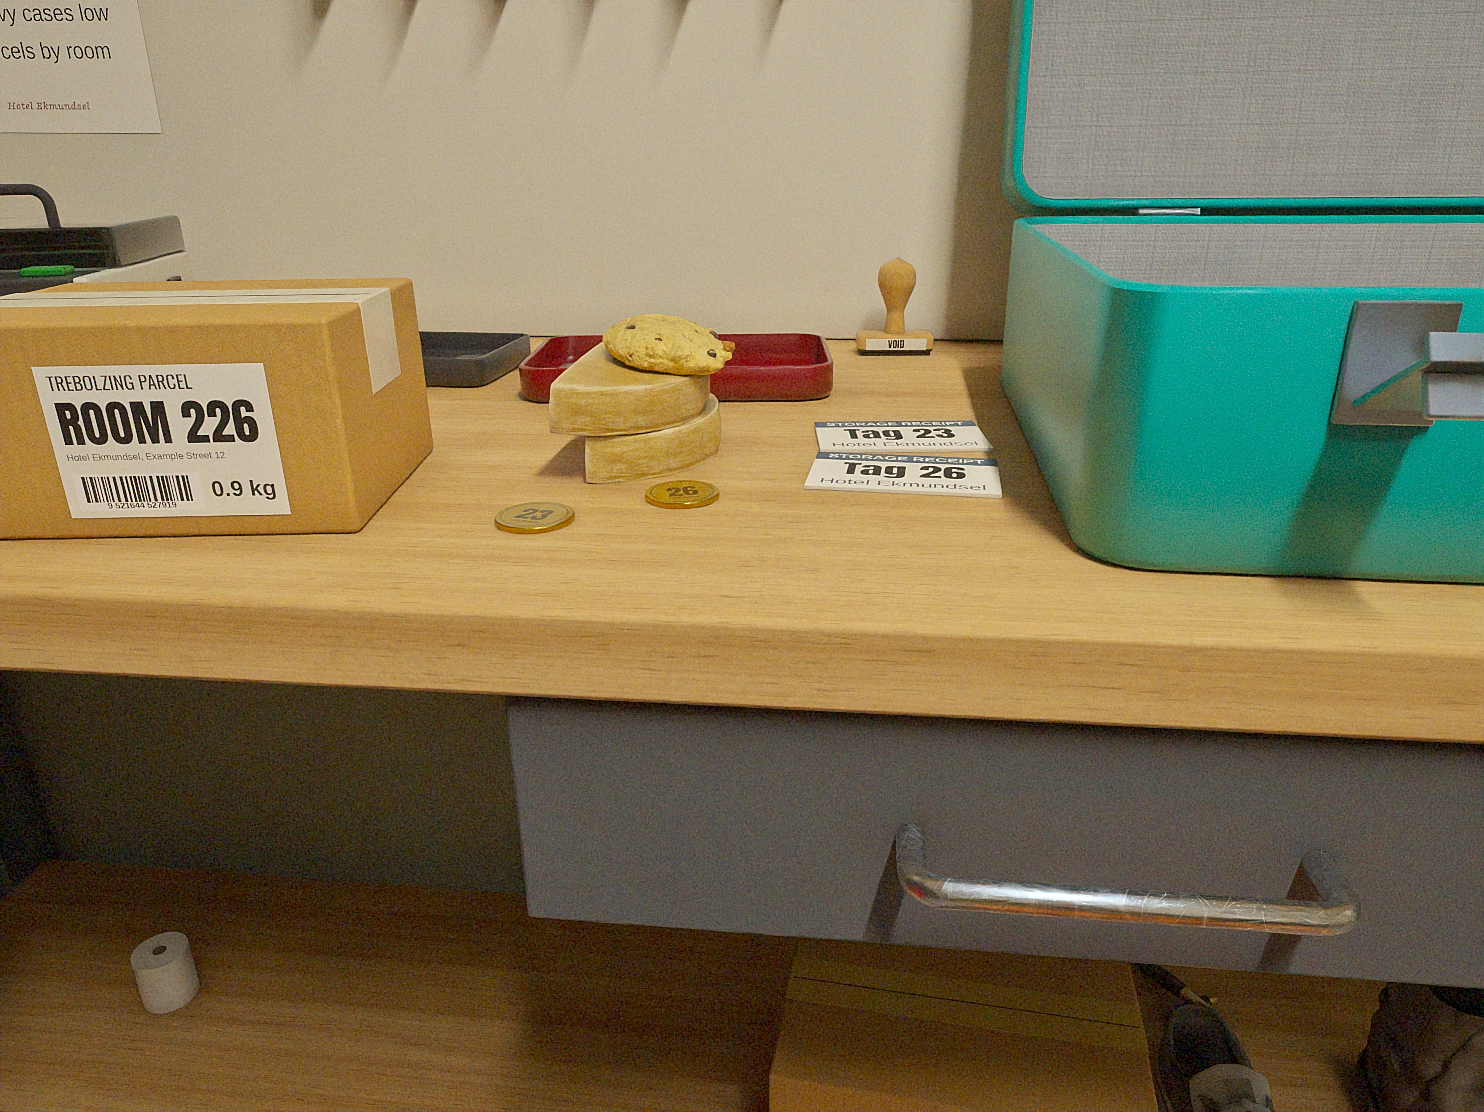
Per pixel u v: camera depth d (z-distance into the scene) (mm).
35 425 456
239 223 945
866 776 418
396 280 557
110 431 457
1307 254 699
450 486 544
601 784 435
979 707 391
